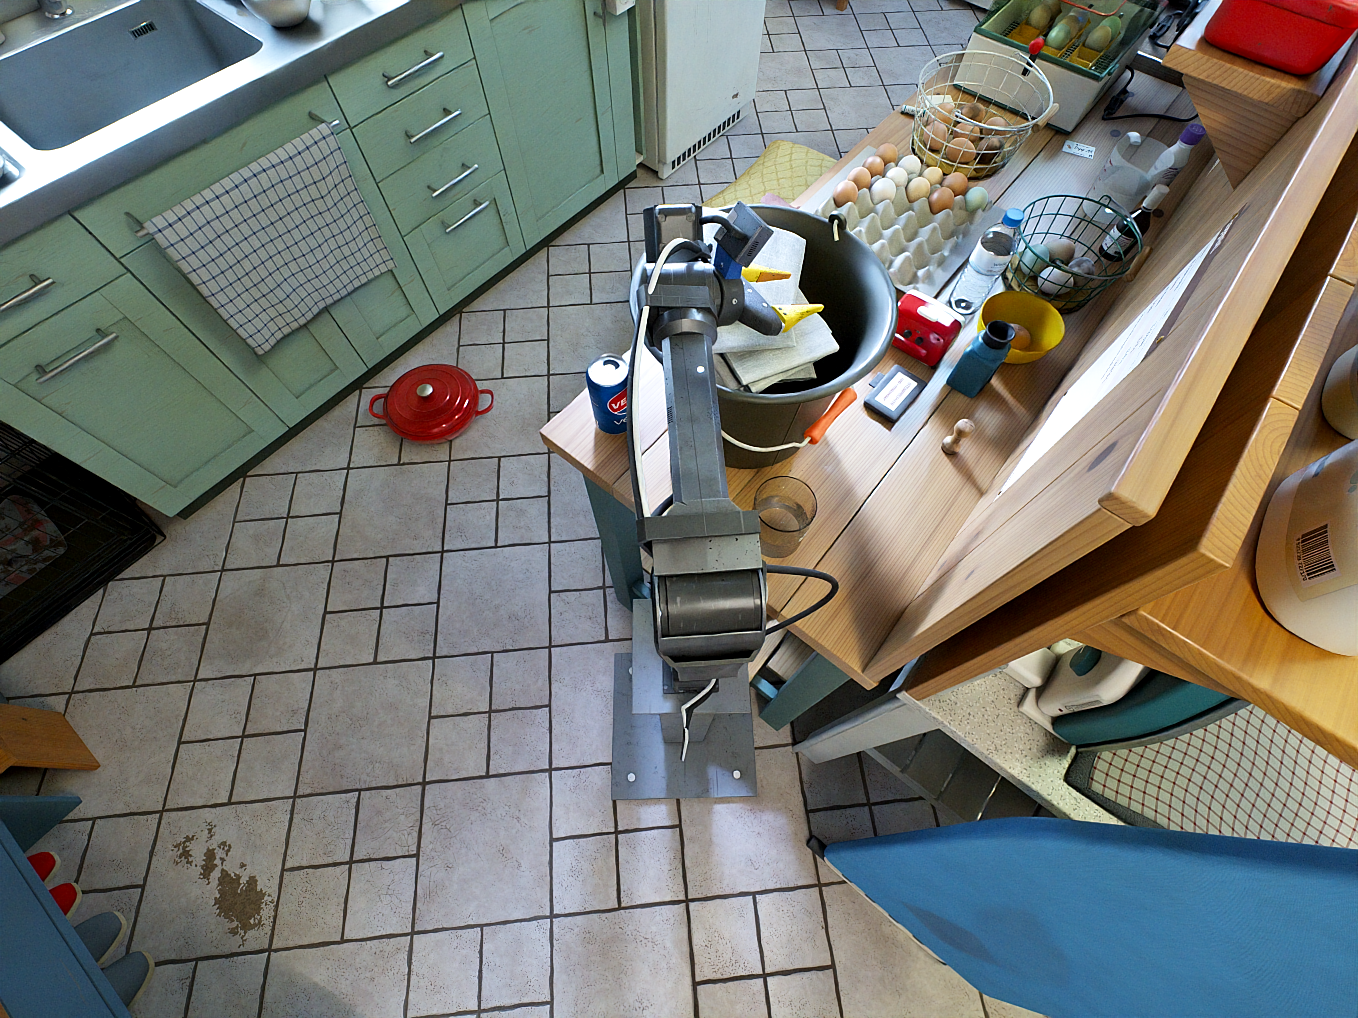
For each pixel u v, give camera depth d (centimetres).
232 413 163.4
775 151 183.6
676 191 244.6
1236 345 36.5
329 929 134.8
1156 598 35.4
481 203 182.5
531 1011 128.9
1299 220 41.5
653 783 147.4
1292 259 48.7
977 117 119.0
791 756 151.6
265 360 162.0
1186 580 33.1
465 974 131.5
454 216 181.3
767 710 143.3
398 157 157.3
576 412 92.6
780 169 177.0
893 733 94.3
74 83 135.4
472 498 182.5
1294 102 56.9
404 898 137.5
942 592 61.9
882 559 82.5
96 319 126.9
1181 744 67.7
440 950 133.4
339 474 185.6
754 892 139.0
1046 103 121.7
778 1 309.7
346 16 133.4
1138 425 37.4
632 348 48.2
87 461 141.4
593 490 106.9
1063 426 62.3
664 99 216.6
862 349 72.2
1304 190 42.9
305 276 147.5
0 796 128.5
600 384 80.1
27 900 114.1
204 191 122.3
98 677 158.3
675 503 45.0
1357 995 44.3
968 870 77.4
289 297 146.7
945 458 89.7
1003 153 118.6
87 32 132.7
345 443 190.5
